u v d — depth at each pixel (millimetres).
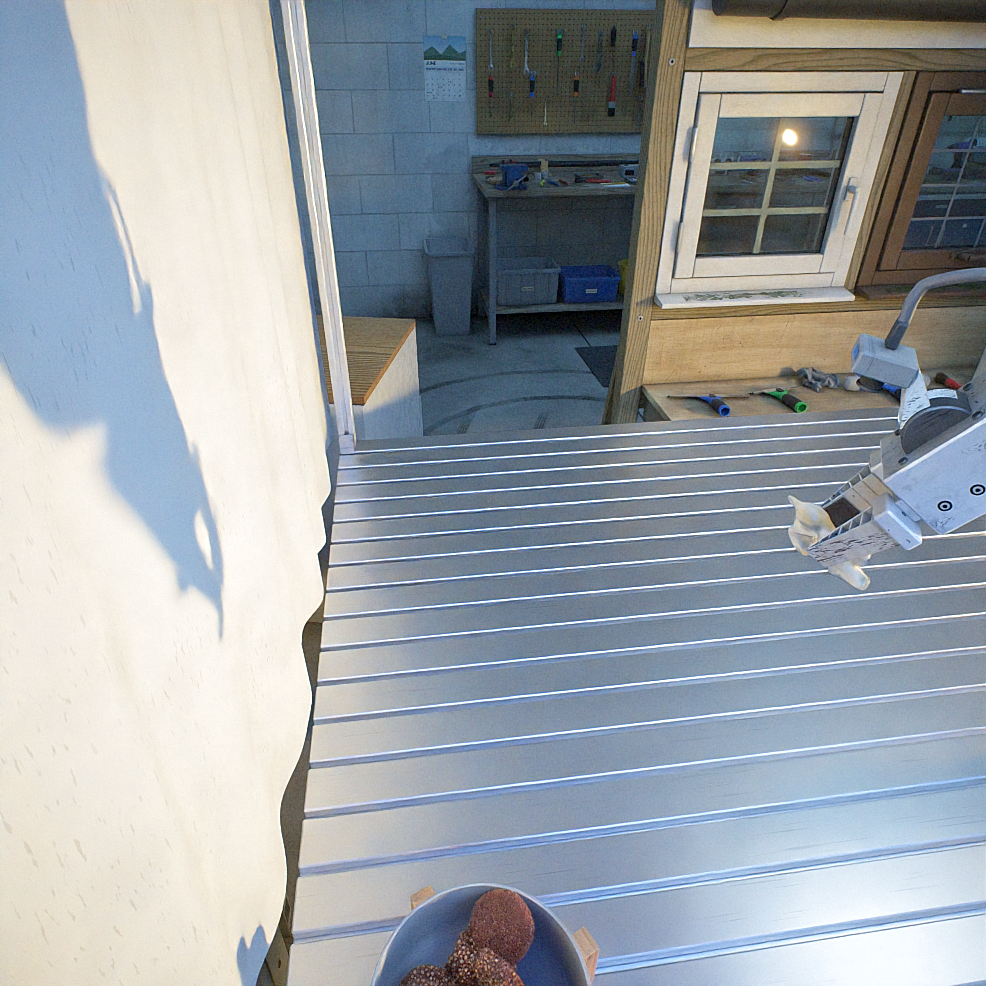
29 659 245
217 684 449
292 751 700
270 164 862
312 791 687
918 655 848
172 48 465
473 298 4666
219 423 514
